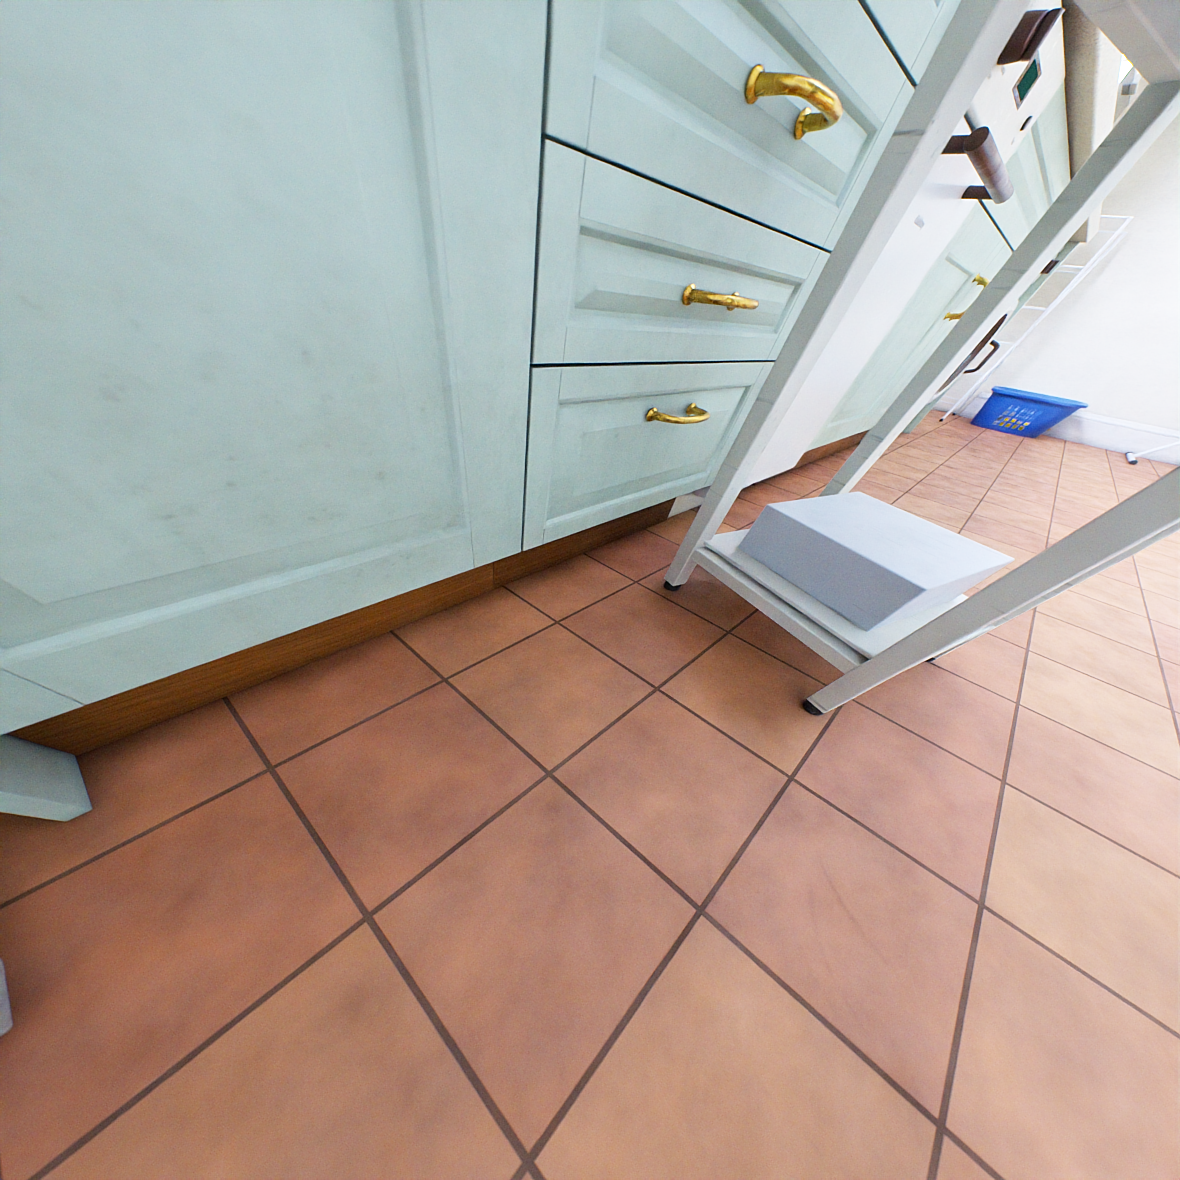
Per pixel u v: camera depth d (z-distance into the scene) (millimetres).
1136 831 473
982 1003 334
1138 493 261
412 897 343
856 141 420
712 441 687
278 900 331
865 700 585
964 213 677
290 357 240
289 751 428
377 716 472
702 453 695
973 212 720
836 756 504
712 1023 306
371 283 240
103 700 373
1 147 145
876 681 455
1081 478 1787
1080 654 738
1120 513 270
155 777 393
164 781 391
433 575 461
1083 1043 322
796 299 547
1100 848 451
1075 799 497
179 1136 241
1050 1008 336
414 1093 264
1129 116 365
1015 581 326
